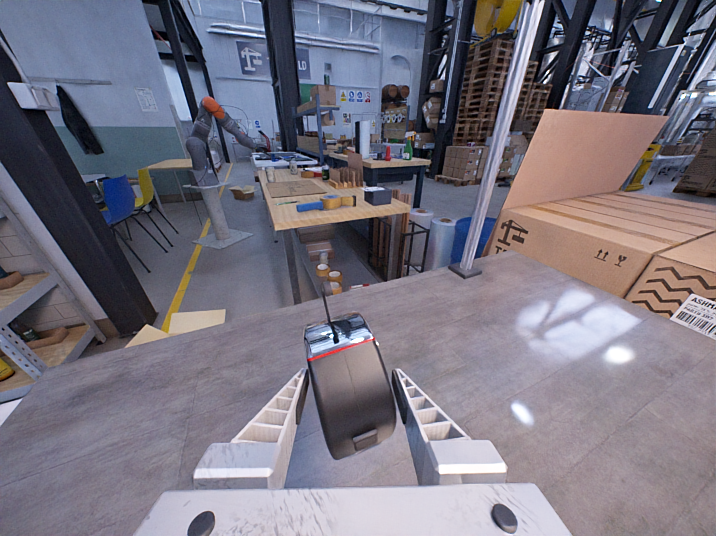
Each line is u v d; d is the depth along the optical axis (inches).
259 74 349.31
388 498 2.69
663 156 230.81
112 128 138.69
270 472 3.04
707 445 10.79
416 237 81.97
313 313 18.73
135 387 13.28
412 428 4.34
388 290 21.45
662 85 171.57
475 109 260.75
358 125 82.96
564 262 27.49
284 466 3.81
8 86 35.07
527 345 15.92
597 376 13.89
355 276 66.91
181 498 2.62
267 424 3.92
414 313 18.74
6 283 41.20
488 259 26.67
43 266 45.99
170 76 315.11
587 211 32.20
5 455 10.44
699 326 19.39
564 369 14.30
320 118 109.45
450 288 21.73
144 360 14.86
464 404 12.47
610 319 18.12
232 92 347.07
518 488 2.84
